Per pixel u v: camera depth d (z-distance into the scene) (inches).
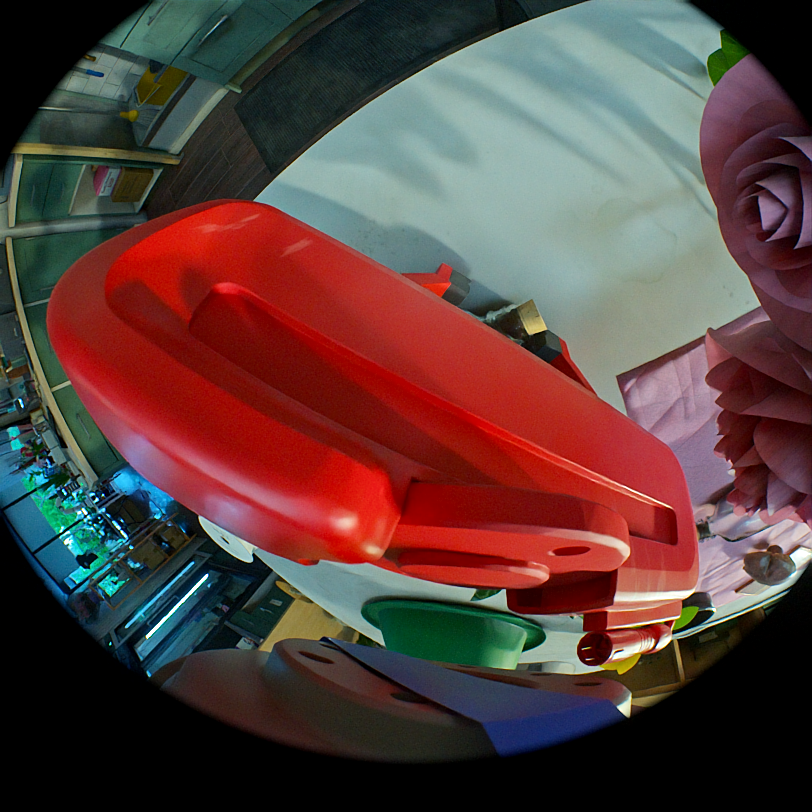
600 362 5.66
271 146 40.68
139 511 154.01
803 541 4.50
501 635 8.84
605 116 4.11
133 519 144.68
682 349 5.03
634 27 2.96
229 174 44.48
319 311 2.30
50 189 25.01
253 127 40.29
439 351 2.68
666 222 4.45
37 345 26.47
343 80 34.29
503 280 5.75
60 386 28.77
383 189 5.80
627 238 4.81
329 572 11.53
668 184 4.18
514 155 4.92
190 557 92.29
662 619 1.99
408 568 1.97
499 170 5.10
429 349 2.63
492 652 8.05
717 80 2.67
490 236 5.56
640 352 5.35
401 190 5.72
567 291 5.47
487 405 2.50
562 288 5.48
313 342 2.20
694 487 5.68
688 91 3.22
